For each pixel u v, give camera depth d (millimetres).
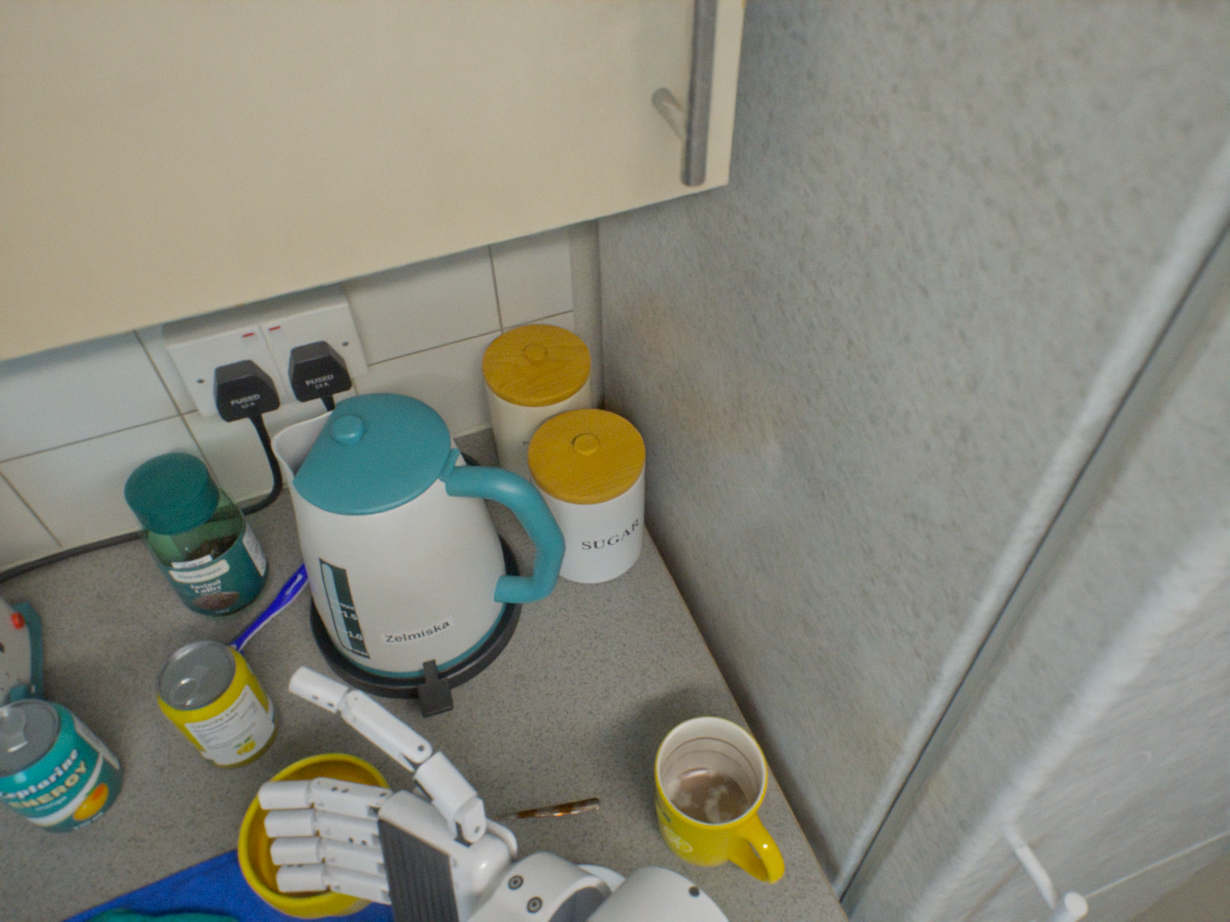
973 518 440
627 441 849
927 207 403
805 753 762
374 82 391
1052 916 563
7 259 387
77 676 857
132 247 403
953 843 563
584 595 907
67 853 763
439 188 437
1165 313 318
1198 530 321
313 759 704
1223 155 274
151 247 406
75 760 720
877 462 507
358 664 834
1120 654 378
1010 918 831
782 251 538
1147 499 337
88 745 736
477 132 424
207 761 783
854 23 414
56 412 829
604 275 892
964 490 440
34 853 764
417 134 414
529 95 421
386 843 549
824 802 755
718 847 712
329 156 406
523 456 947
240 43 362
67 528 925
